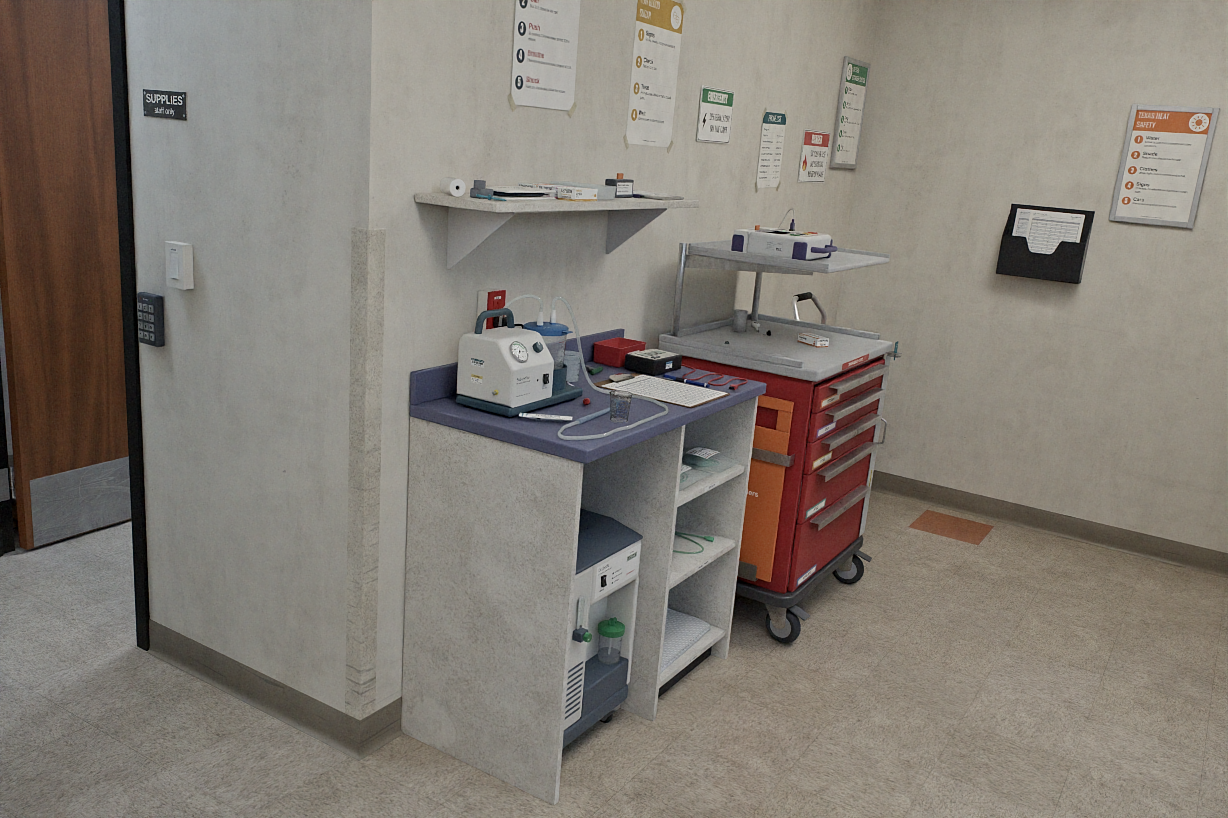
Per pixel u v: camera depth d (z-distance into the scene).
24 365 3.464
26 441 3.522
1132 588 4.085
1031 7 4.295
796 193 4.260
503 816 2.424
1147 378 4.310
